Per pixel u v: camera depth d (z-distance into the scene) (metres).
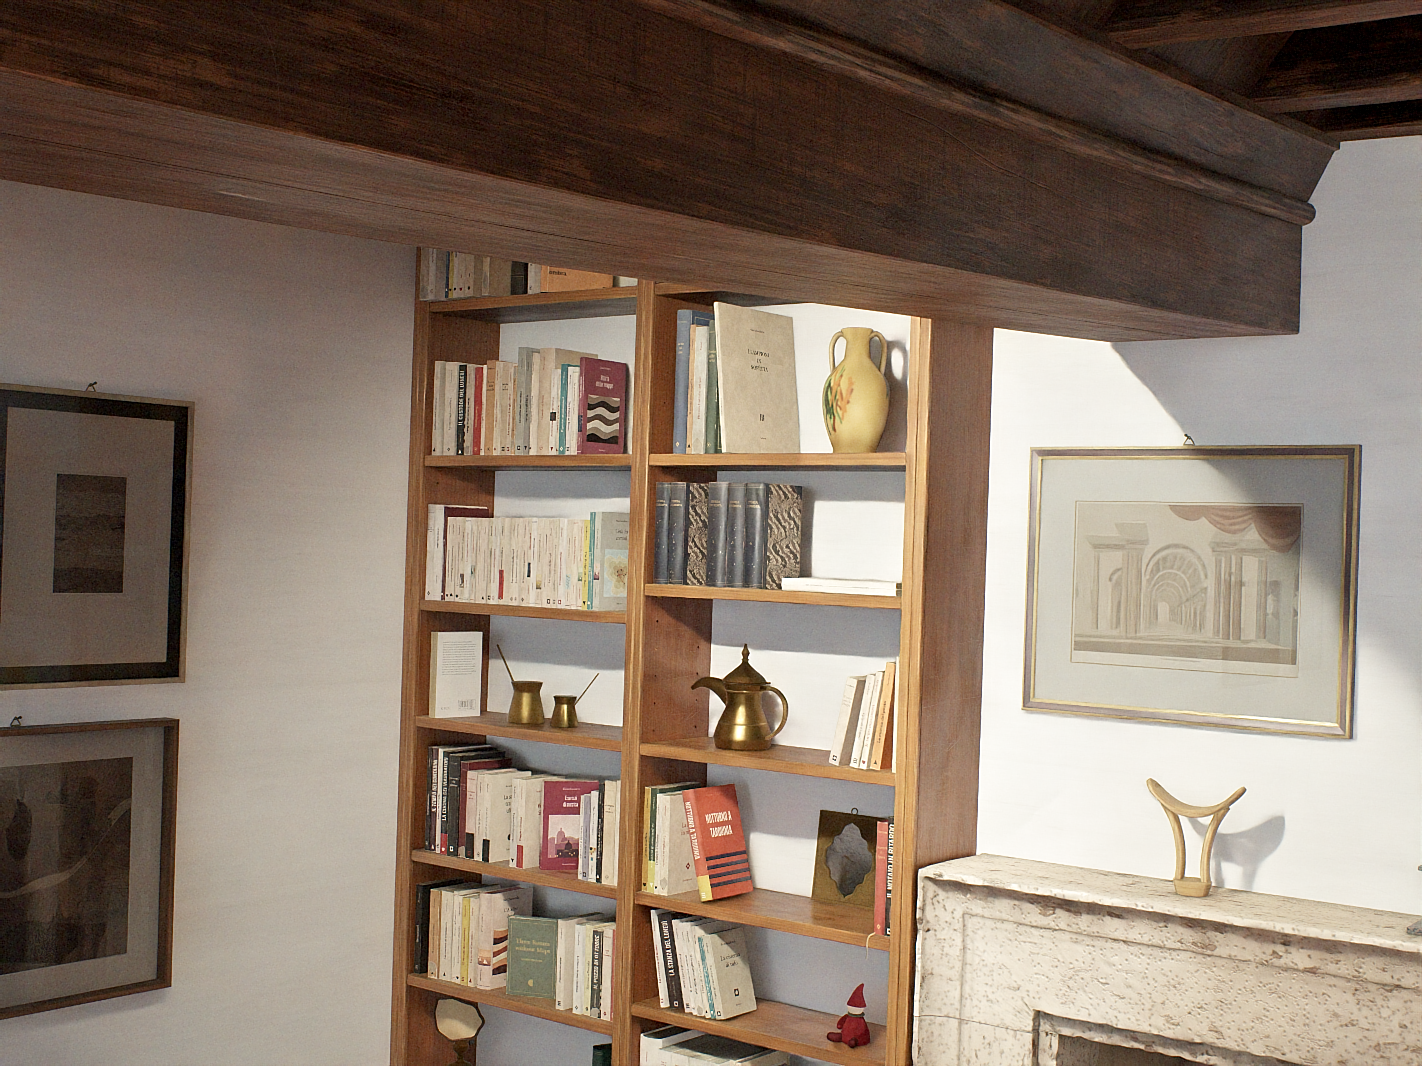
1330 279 2.747
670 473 3.348
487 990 3.544
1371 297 2.708
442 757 3.630
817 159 1.732
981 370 3.069
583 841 3.392
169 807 3.206
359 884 3.606
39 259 3.018
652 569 3.314
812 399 3.329
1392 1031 2.495
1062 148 2.129
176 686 3.254
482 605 3.548
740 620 3.418
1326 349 2.748
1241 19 2.004
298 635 3.471
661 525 3.295
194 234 3.261
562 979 3.416
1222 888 2.818
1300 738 2.759
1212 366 2.860
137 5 1.135
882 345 3.112
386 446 3.636
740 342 3.220
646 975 3.328
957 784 3.039
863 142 1.795
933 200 1.905
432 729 3.695
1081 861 2.978
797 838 3.326
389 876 3.669
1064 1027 2.829
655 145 1.540
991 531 3.095
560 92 1.445
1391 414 2.686
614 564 3.422
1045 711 3.005
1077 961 2.791
